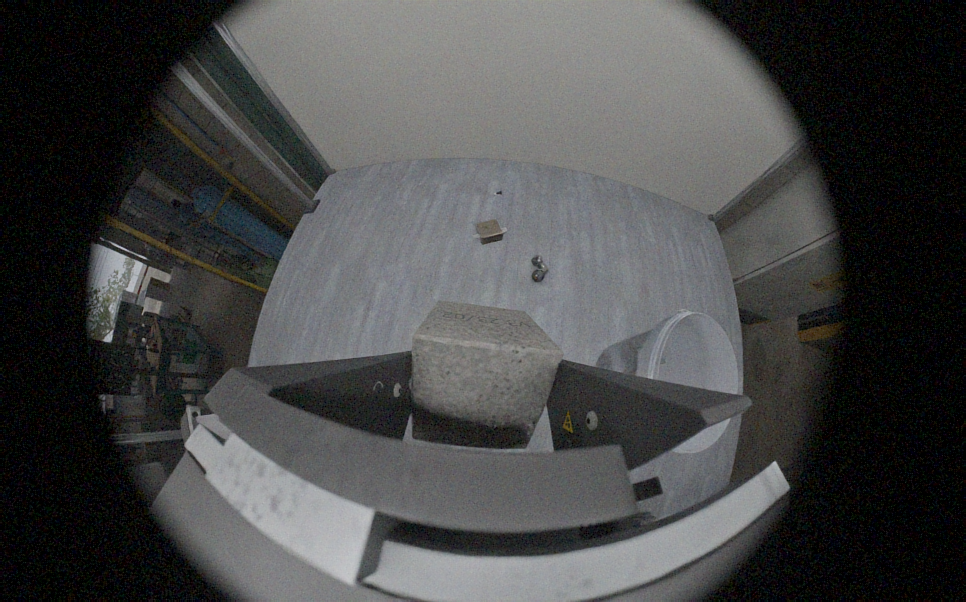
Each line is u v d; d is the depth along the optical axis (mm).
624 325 355
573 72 237
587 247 414
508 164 519
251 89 342
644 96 218
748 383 800
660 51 119
